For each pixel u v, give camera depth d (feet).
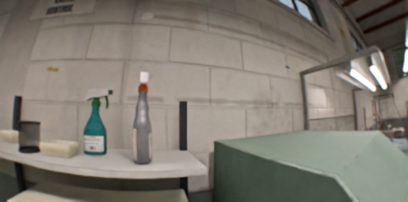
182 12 2.178
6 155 0.551
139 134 1.123
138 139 1.116
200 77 2.117
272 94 2.502
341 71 2.076
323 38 3.763
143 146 1.121
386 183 0.307
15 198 0.509
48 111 1.389
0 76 1.044
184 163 1.217
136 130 1.127
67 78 1.538
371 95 6.311
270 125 2.400
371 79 2.383
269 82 2.529
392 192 0.245
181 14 2.167
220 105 2.155
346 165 0.461
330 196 0.393
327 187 0.421
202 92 2.096
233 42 2.387
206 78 2.143
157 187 1.734
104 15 1.785
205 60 2.177
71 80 1.556
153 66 1.933
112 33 1.804
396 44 5.702
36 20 1.352
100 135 1.247
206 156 1.993
